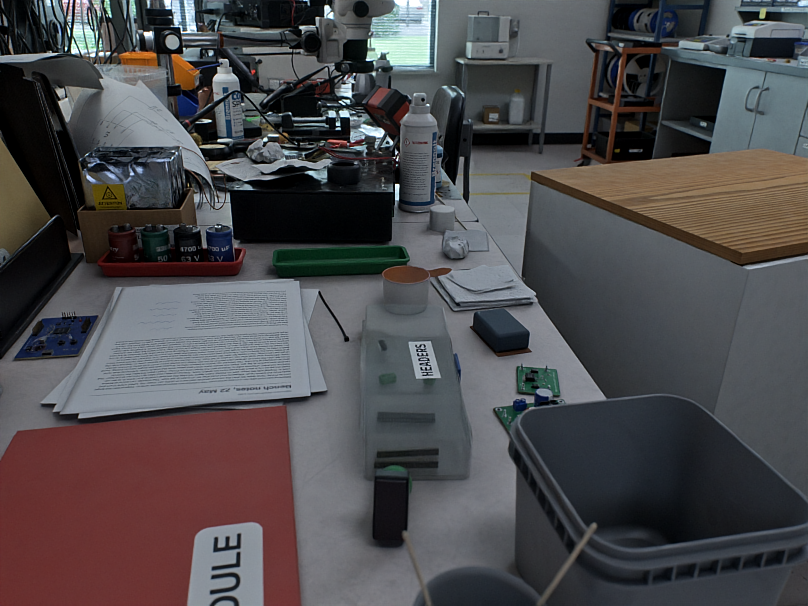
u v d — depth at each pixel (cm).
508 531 48.3
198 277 90.6
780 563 34.0
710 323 120.1
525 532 42.0
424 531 48.1
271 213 101.0
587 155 476.2
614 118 435.9
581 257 150.0
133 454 55.0
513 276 89.4
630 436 45.4
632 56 532.5
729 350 117.4
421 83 565.5
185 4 533.4
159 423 59.0
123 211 92.3
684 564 32.3
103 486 51.4
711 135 379.1
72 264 92.0
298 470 54.1
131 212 92.5
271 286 86.0
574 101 585.3
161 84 174.5
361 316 80.4
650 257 130.9
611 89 563.9
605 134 475.7
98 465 53.7
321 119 180.7
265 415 60.3
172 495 50.6
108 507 49.3
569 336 158.5
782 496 37.1
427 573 44.7
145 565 44.4
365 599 42.7
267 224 101.6
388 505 45.9
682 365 127.6
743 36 340.8
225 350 70.6
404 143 116.2
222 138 170.4
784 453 137.2
